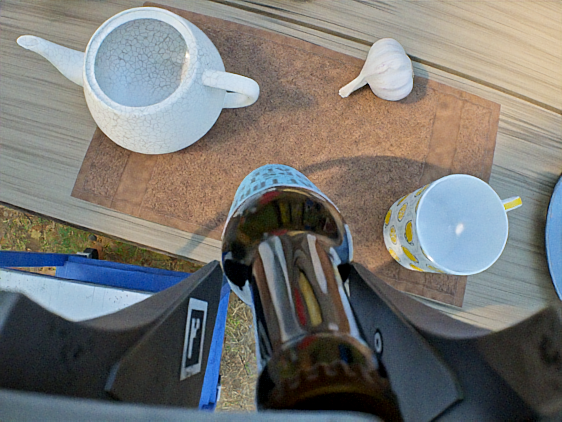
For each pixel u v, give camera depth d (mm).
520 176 401
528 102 413
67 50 318
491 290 383
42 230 1102
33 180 362
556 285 367
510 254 389
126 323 77
